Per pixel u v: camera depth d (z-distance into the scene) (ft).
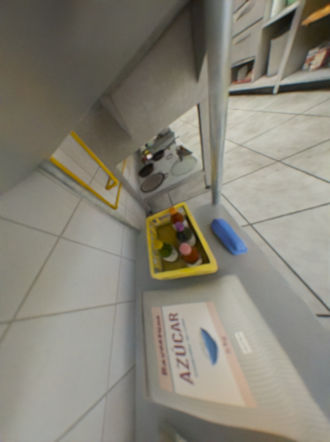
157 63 1.203
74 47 0.278
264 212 1.884
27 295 0.739
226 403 0.617
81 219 1.343
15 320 0.661
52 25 0.201
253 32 3.279
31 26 0.179
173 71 1.254
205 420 0.762
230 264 1.152
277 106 3.093
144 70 1.235
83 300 1.027
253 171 2.410
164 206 3.380
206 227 1.511
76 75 0.375
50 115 0.449
